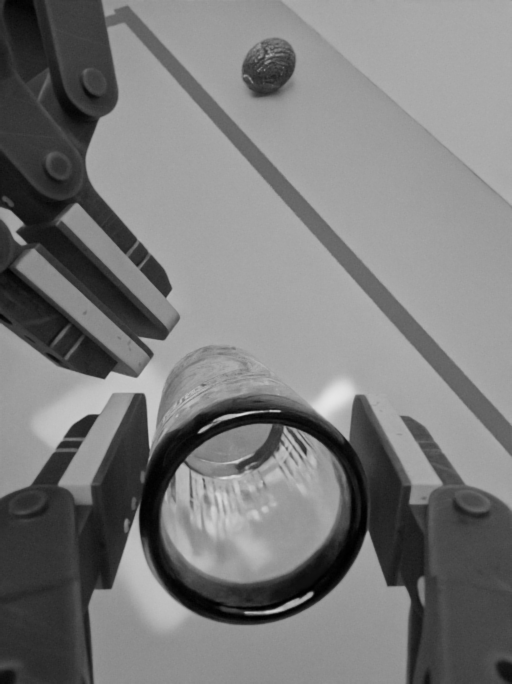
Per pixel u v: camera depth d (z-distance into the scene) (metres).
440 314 0.565
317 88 0.711
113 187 0.606
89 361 0.107
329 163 0.651
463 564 0.061
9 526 0.066
